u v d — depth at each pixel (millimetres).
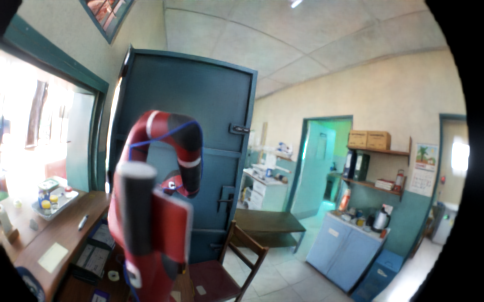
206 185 1117
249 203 3097
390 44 697
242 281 1149
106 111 807
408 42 435
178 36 1854
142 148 477
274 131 3484
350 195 1437
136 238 249
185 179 604
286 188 2686
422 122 545
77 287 180
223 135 1124
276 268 1357
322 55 1632
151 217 286
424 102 487
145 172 263
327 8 822
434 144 368
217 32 1708
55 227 256
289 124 2979
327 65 1823
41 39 116
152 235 287
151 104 997
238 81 1127
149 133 471
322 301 669
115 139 932
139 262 249
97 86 570
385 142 922
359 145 1251
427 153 465
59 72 289
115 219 376
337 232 1163
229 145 1138
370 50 1031
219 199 1145
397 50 685
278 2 990
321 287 886
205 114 1087
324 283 935
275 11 1131
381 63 1026
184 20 1478
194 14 1348
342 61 1557
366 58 1212
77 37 312
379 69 1080
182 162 538
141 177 254
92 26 371
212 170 1121
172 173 782
